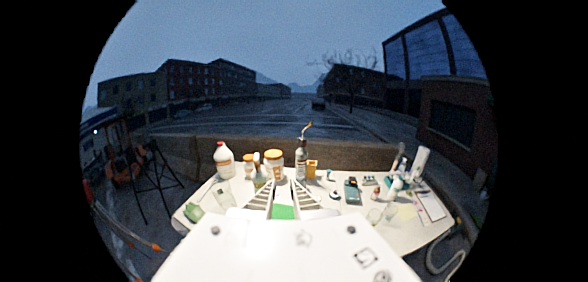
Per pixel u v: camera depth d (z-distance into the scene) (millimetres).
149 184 1287
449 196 693
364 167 1272
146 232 472
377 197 547
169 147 1882
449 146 1783
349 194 592
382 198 561
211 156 1639
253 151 1465
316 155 1337
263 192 118
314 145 1308
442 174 1323
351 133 4527
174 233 722
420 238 216
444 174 1287
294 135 4205
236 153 1524
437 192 1044
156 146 917
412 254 411
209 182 732
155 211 852
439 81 1801
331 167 1347
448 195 730
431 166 1772
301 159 723
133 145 3094
